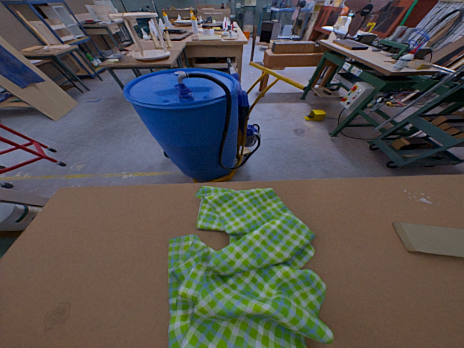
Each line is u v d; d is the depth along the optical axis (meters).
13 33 2.041
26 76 1.623
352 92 1.305
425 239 0.249
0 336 0.190
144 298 0.213
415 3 2.121
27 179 1.315
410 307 0.205
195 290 0.199
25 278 0.229
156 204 0.309
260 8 5.235
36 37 2.280
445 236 0.252
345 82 1.508
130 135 1.723
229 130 0.736
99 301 0.211
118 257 0.246
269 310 0.172
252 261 0.215
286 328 0.186
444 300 0.210
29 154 1.524
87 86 2.671
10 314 0.203
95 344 0.185
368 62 1.143
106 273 0.232
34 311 0.205
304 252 0.245
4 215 0.740
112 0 4.930
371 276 0.228
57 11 2.479
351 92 1.314
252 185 0.338
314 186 0.336
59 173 1.358
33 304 0.209
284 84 2.683
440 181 0.343
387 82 1.099
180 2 5.029
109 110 2.104
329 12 3.704
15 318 0.200
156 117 0.567
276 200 0.310
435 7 2.171
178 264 0.235
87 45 3.172
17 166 1.180
